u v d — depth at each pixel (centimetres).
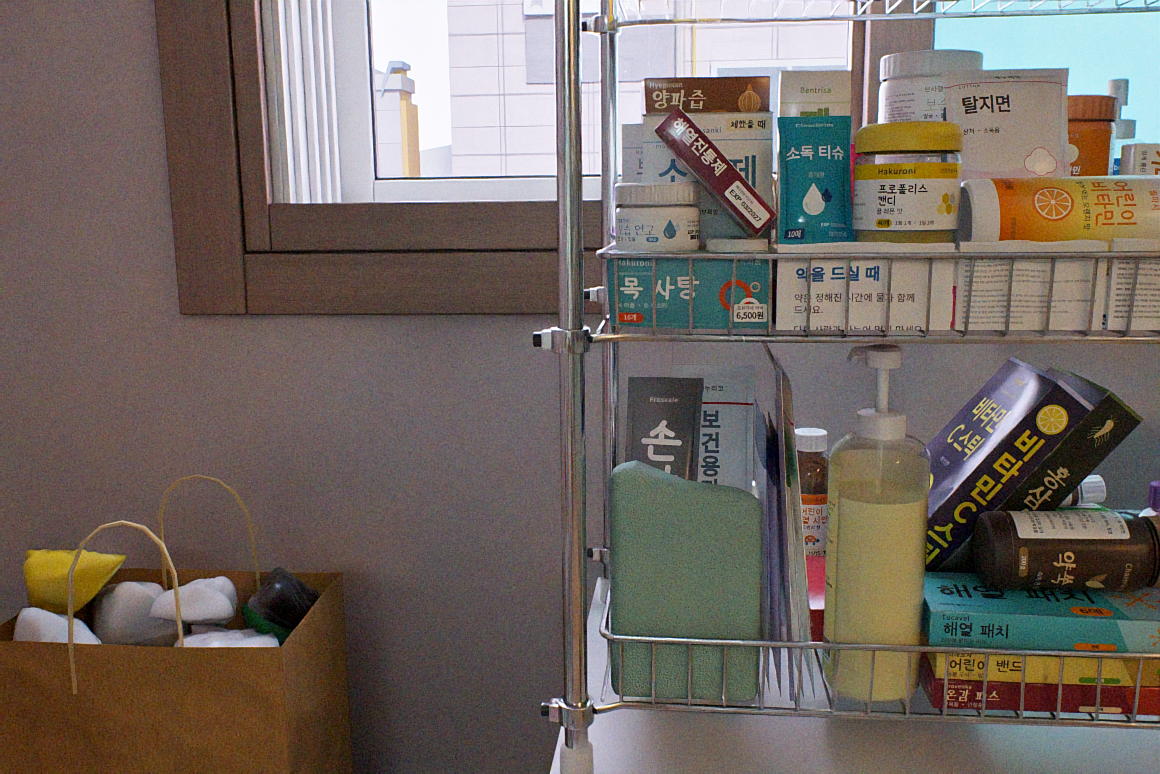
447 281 111.9
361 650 123.1
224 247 113.7
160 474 121.6
